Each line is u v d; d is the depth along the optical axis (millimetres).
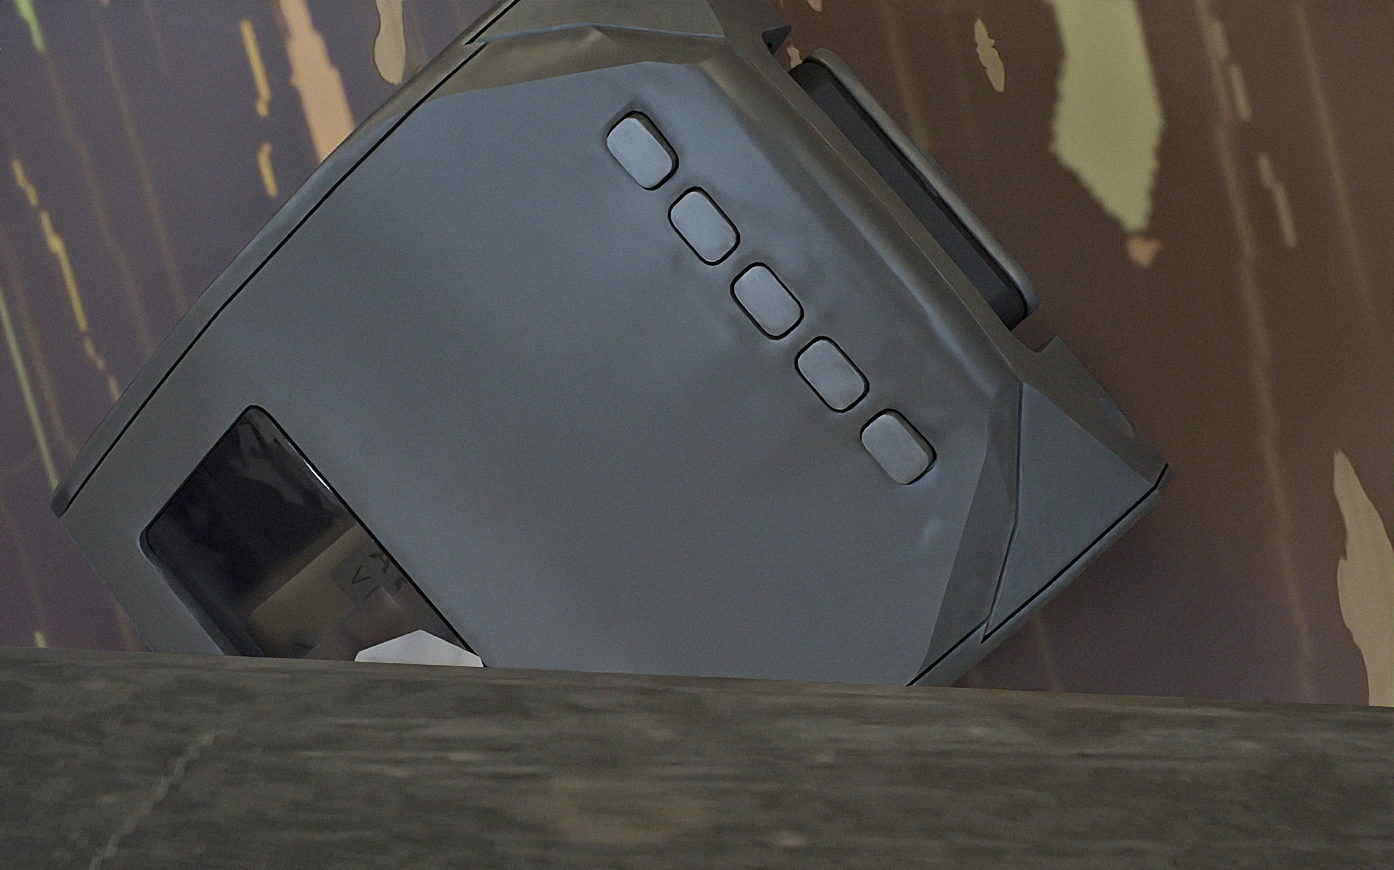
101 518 311
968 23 292
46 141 322
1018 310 281
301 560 294
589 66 261
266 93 313
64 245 324
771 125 257
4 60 321
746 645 270
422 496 280
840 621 267
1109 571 300
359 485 283
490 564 279
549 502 274
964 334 257
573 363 268
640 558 272
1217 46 286
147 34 316
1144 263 292
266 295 279
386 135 270
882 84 296
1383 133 283
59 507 316
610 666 277
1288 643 296
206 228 319
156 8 315
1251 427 293
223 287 281
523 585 278
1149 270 292
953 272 263
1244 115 287
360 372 278
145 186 320
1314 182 286
